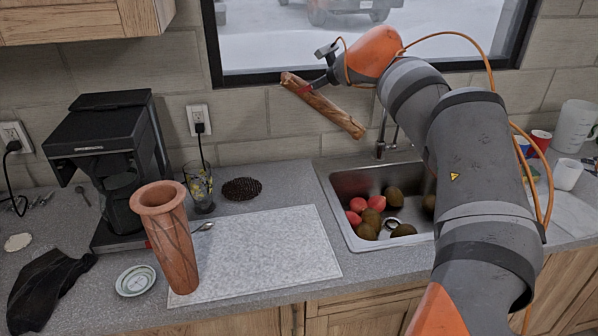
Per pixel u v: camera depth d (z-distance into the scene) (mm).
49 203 1116
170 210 670
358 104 1276
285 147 1316
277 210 1083
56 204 1112
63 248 948
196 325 898
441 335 340
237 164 1315
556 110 1499
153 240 700
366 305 996
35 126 1077
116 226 854
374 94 1269
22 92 1013
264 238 979
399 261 912
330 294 859
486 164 465
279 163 1323
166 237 693
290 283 849
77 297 814
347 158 1349
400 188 1383
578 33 1295
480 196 448
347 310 991
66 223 1035
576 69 1390
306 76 1204
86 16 662
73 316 771
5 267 887
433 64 1278
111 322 760
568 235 988
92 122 822
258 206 1106
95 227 1021
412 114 683
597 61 1390
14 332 718
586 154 1381
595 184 1203
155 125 988
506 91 1381
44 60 978
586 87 1456
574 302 1310
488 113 495
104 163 801
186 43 1035
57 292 799
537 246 408
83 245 958
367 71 866
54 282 820
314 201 1127
